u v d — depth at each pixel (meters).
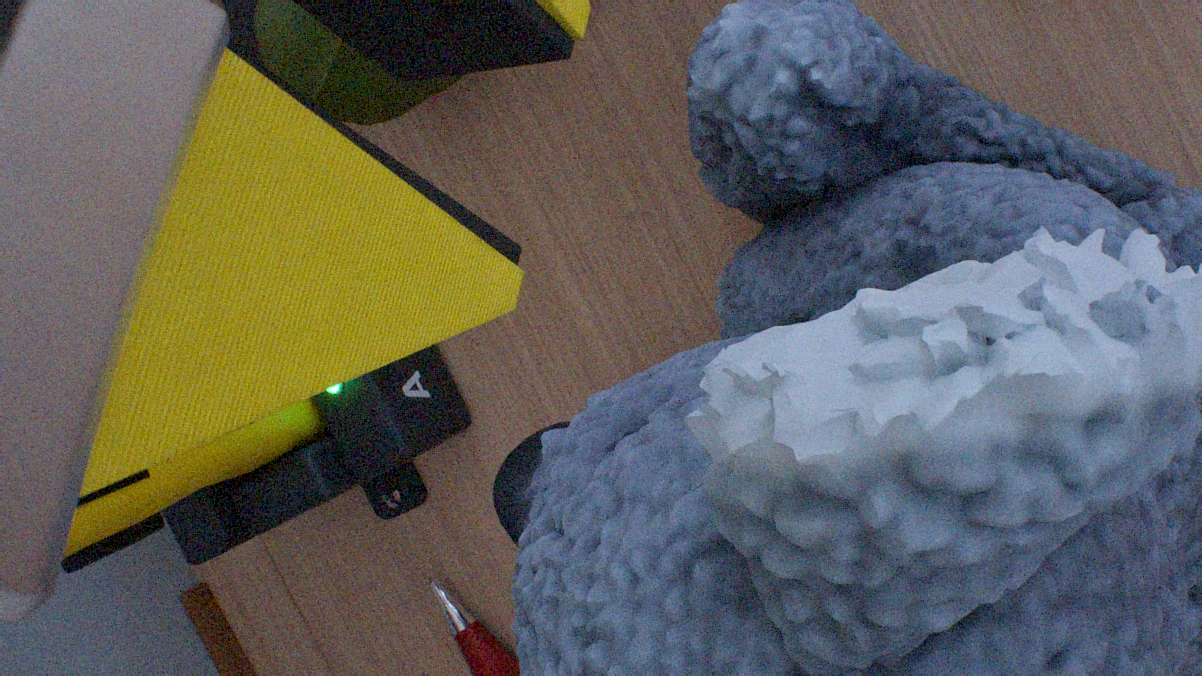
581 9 0.082
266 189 0.055
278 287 0.056
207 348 0.052
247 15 0.320
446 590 0.350
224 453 0.283
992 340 0.081
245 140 0.053
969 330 0.081
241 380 0.054
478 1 0.076
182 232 0.050
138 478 0.254
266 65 0.279
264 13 0.268
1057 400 0.079
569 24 0.081
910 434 0.082
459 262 0.070
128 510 0.251
